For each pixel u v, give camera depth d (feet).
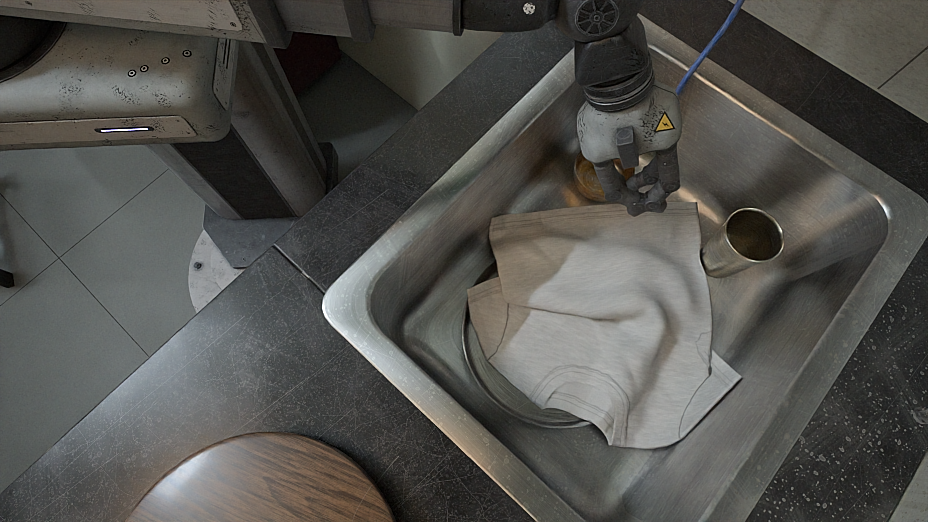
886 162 1.930
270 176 3.626
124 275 4.639
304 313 1.725
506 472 1.562
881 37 1.899
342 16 1.303
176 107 1.646
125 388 1.640
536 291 2.290
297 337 1.698
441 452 1.584
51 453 1.575
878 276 1.776
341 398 1.635
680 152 2.415
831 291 1.907
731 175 2.301
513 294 2.283
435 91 4.673
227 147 3.250
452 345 2.302
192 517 1.414
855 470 1.575
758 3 2.118
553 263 2.357
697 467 1.786
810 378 1.661
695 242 2.437
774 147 2.047
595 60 1.331
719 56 2.086
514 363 2.253
